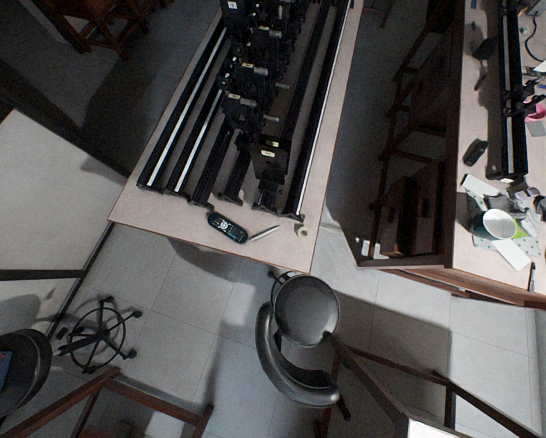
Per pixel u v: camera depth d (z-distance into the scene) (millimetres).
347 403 1306
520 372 1347
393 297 1494
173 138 820
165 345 1416
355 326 1439
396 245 1018
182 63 2235
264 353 636
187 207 786
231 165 840
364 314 1461
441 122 1349
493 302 1204
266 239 745
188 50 2295
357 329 1433
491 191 784
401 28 2368
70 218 1350
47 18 1983
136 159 1872
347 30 1080
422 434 573
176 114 825
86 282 1548
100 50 2310
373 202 1645
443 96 1158
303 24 1098
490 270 704
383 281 1528
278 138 532
